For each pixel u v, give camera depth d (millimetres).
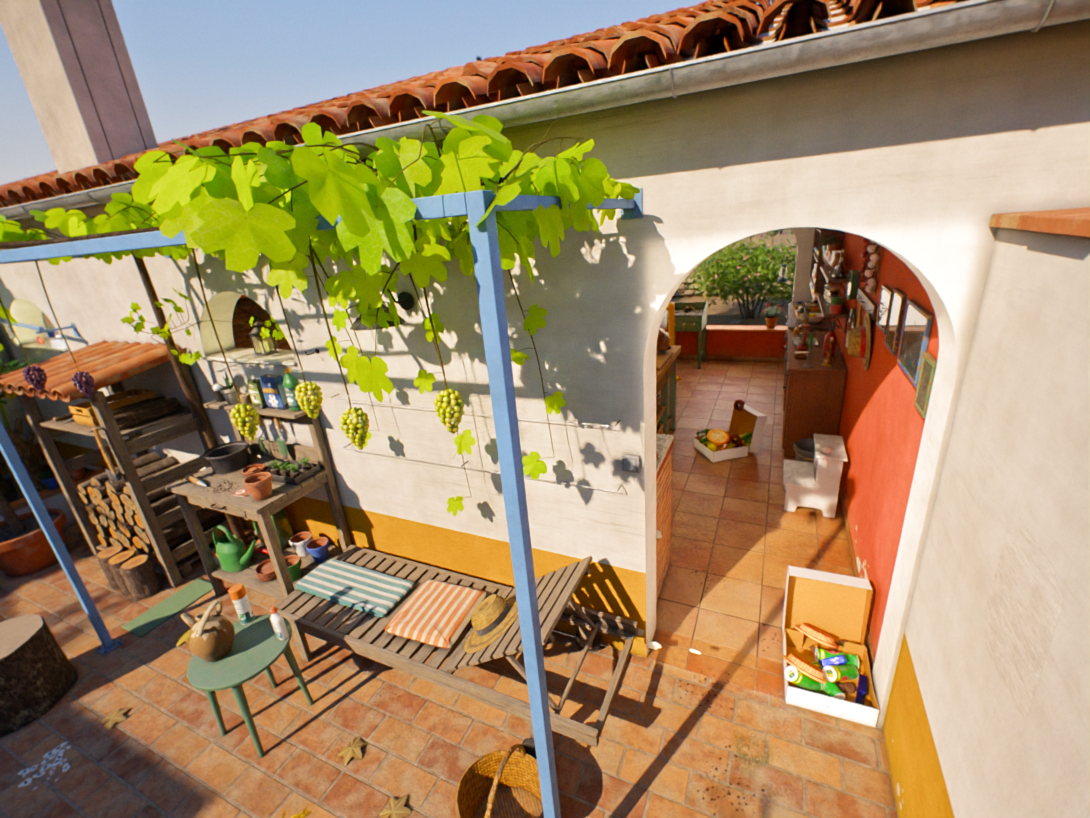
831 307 4236
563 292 2032
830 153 1502
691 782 1983
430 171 968
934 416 1735
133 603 3288
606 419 2158
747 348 7329
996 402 1314
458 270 2208
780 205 1604
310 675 2624
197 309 3126
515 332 2197
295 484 2876
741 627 2696
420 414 2624
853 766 1990
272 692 2544
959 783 1334
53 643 2619
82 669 2787
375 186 852
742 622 2728
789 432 4408
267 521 2722
